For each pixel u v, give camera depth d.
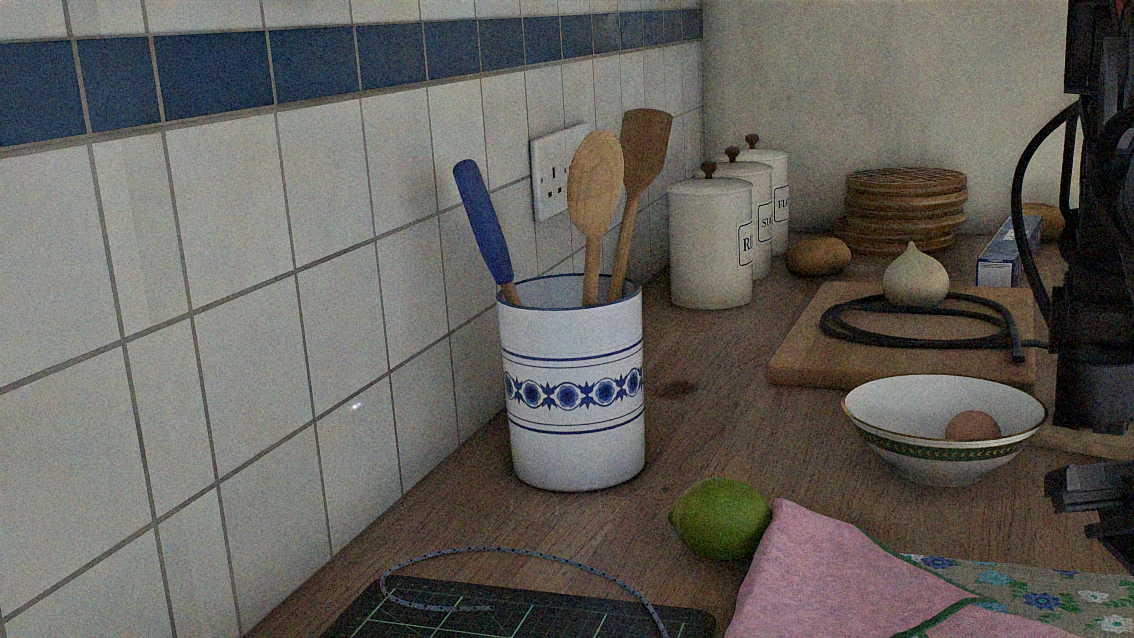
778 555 0.707
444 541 0.805
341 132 0.779
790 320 1.316
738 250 1.368
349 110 0.788
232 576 0.680
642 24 1.470
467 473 0.925
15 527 0.522
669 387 1.106
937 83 1.695
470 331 0.996
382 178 0.836
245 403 0.686
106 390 0.574
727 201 1.345
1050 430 0.900
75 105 0.545
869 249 1.625
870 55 1.718
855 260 1.601
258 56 0.683
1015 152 1.683
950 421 0.866
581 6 1.244
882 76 1.721
